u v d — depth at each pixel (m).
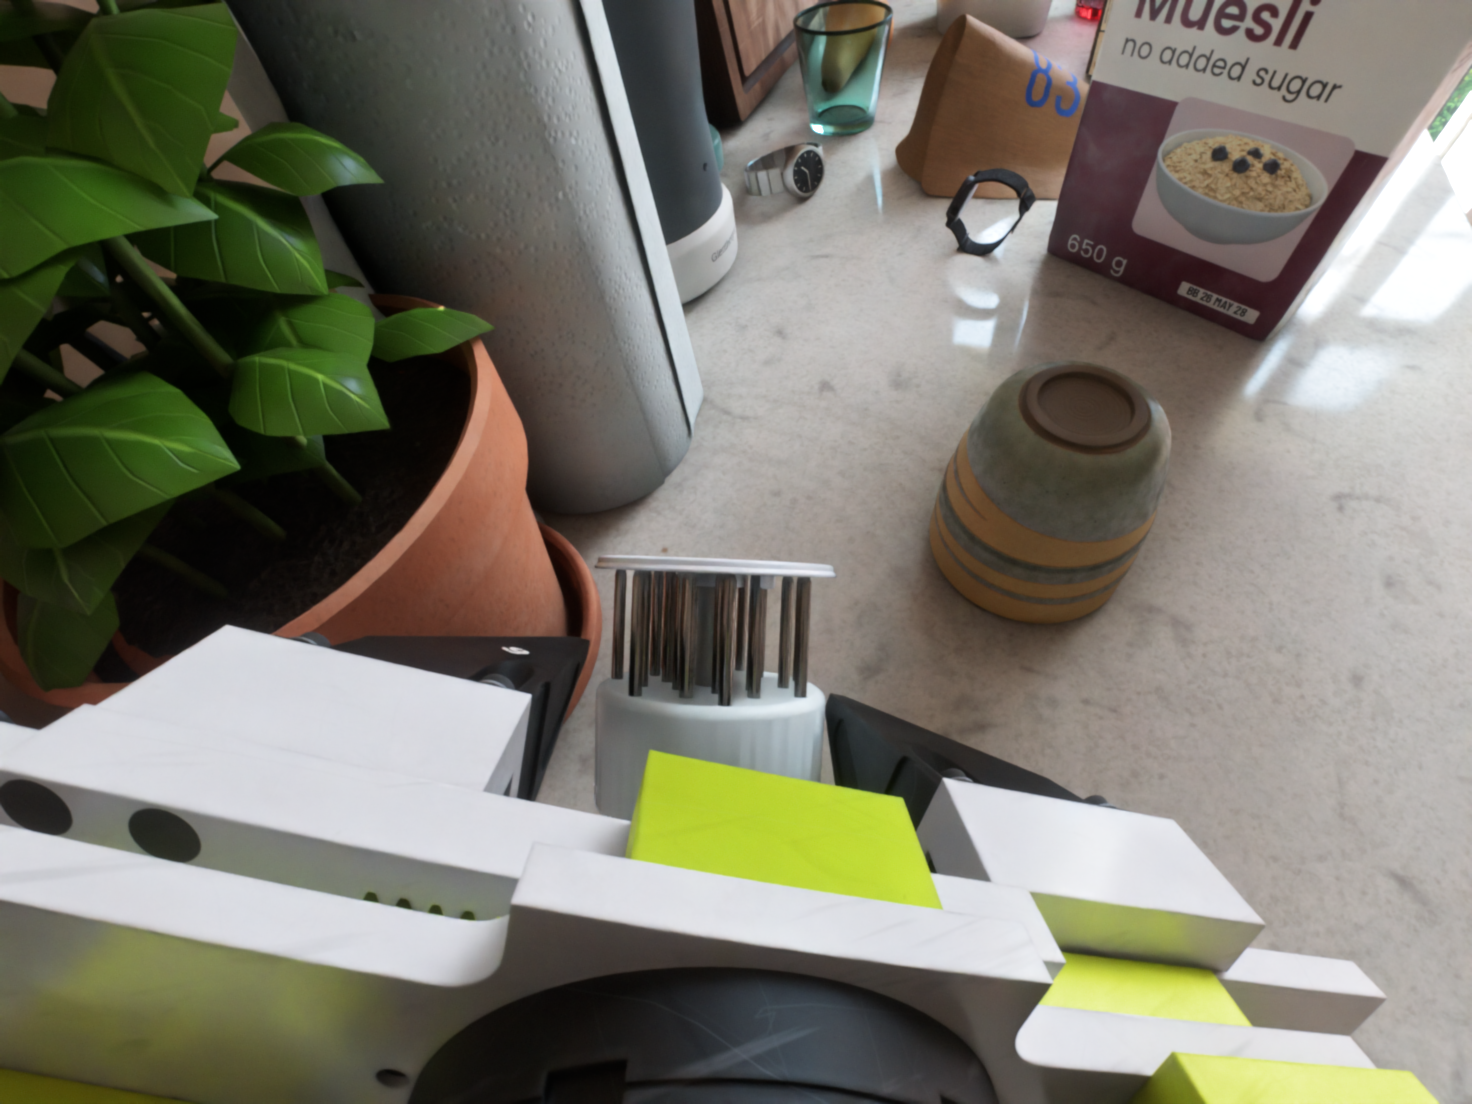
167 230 0.119
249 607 0.161
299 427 0.125
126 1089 0.052
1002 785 0.101
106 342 0.264
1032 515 0.218
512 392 0.254
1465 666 0.230
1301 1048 0.061
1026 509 0.218
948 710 0.248
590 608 0.263
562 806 0.246
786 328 0.389
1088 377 0.221
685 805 0.057
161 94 0.092
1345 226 0.278
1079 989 0.072
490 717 0.078
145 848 0.054
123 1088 0.051
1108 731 0.236
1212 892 0.082
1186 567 0.269
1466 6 0.209
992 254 0.408
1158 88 0.297
